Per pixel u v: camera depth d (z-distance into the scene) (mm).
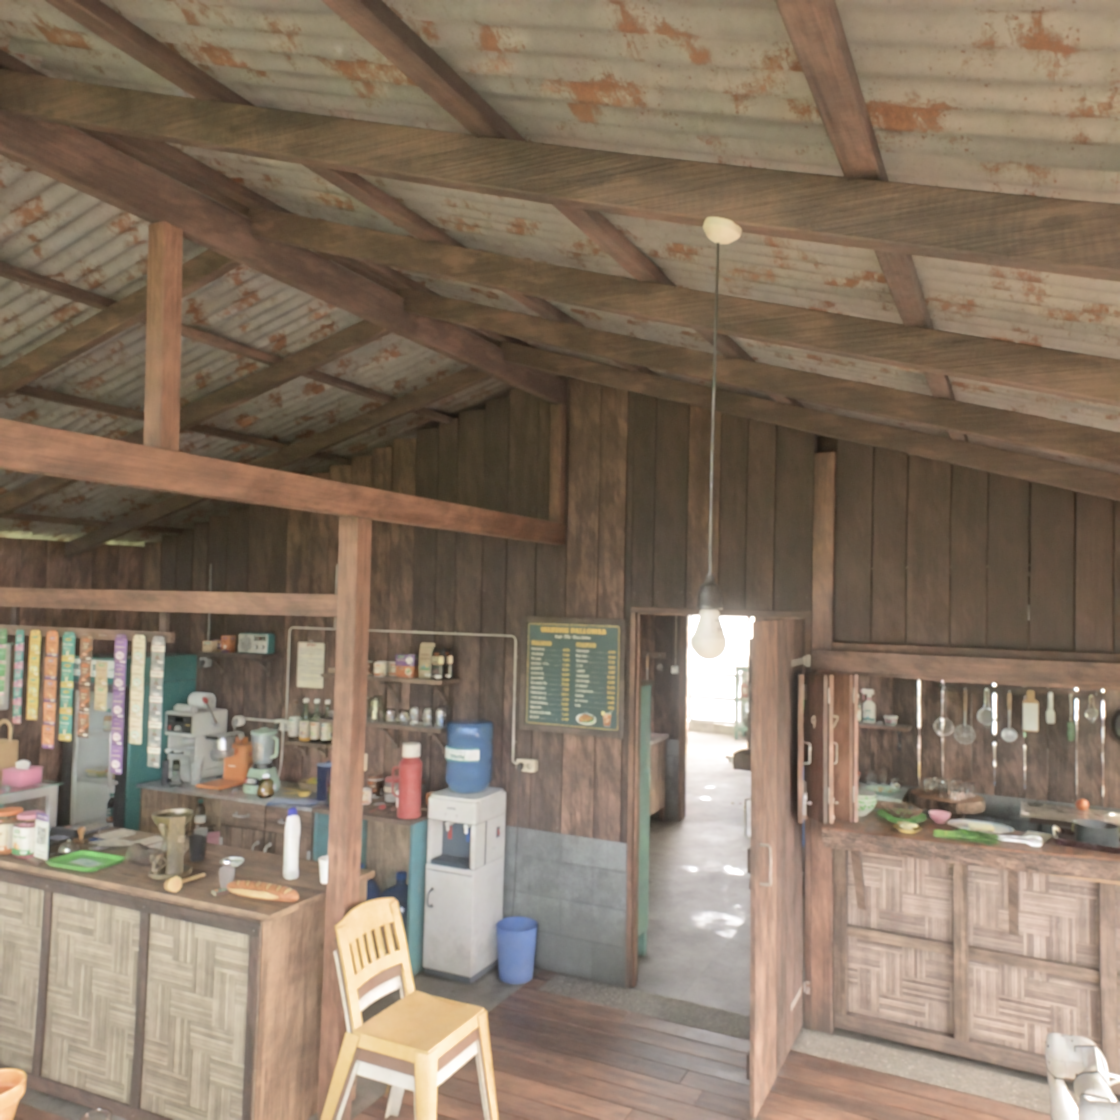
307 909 3590
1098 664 4058
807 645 4618
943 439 3712
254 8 1652
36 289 3427
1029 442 2830
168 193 2813
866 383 3042
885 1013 4504
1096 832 4060
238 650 6116
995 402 3036
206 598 3935
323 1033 3565
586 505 5181
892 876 4508
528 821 5273
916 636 4443
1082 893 4168
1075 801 6364
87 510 5797
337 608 3616
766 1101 3912
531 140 1865
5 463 2358
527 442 5363
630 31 1301
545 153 1682
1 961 3975
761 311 2349
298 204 3132
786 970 4262
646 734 5444
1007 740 6499
